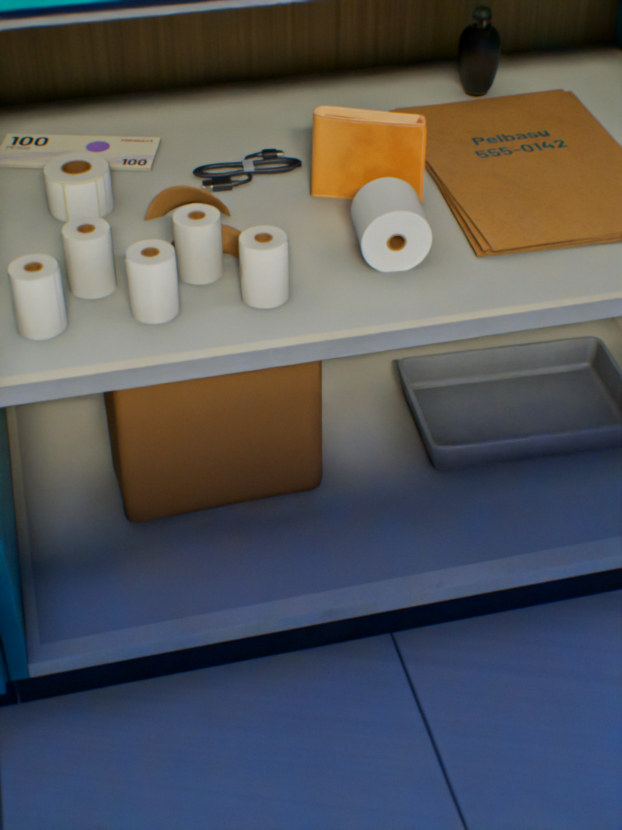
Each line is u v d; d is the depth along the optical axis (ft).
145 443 4.031
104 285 3.548
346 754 3.936
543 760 3.916
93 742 3.975
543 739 3.977
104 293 3.562
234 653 4.190
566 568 4.129
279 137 4.334
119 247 3.775
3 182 4.090
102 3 2.715
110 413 4.211
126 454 4.044
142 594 4.025
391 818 3.758
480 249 3.737
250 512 4.320
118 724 4.029
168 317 3.464
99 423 4.698
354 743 3.968
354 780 3.861
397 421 4.703
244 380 3.941
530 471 4.481
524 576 4.103
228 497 4.266
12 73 4.475
